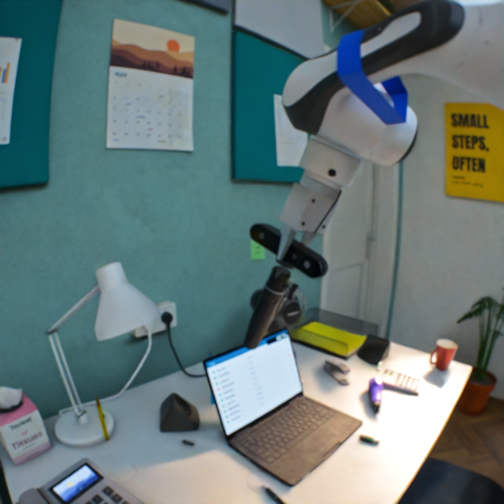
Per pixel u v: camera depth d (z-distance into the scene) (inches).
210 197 44.45
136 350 41.29
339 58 10.29
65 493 20.17
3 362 29.27
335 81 11.01
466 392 72.88
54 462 25.78
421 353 48.15
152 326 39.59
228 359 32.11
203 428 32.89
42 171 27.76
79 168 31.35
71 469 22.43
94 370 37.51
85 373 36.71
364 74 9.90
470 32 6.29
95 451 28.16
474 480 32.03
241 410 32.01
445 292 87.99
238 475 26.53
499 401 76.62
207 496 24.08
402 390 38.21
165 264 41.85
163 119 36.49
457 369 42.34
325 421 33.10
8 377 29.85
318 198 19.29
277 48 44.95
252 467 27.50
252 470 27.13
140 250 38.96
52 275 31.93
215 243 46.79
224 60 40.19
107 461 27.07
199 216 43.90
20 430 24.55
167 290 42.87
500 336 76.86
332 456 28.46
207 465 27.67
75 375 35.80
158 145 37.00
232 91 42.10
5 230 27.27
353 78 10.33
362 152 14.94
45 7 21.68
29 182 27.12
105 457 27.55
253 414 32.87
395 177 85.08
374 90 10.65
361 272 94.13
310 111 12.81
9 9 19.24
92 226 34.05
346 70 10.17
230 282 50.32
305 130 14.27
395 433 30.79
